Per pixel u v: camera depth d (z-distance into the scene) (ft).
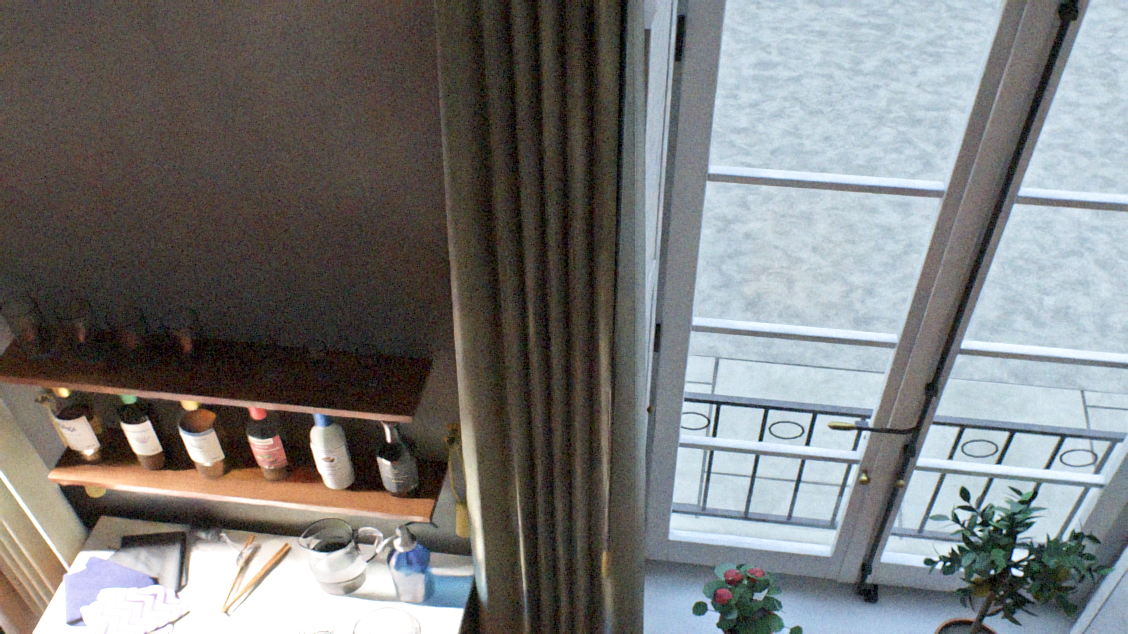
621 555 8.887
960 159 7.416
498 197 6.152
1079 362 8.681
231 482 9.000
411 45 6.214
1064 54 6.755
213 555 10.016
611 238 6.270
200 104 6.728
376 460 9.133
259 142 6.886
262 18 6.216
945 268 8.075
